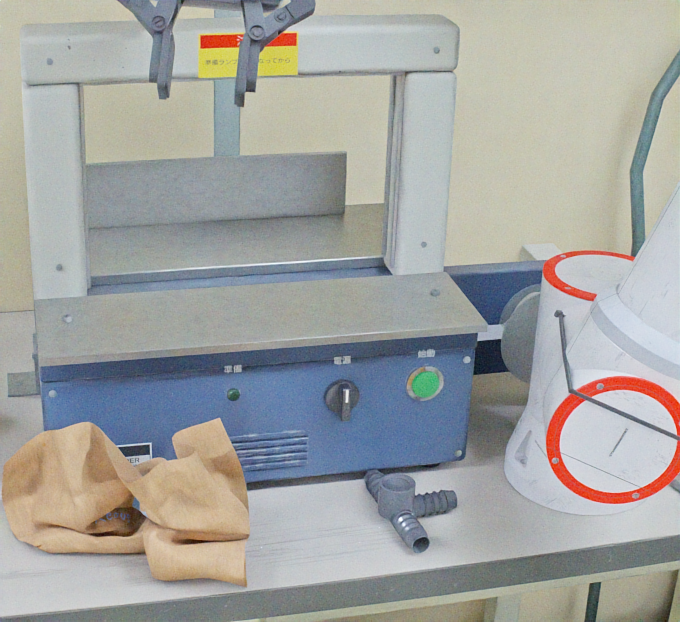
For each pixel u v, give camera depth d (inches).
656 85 62.13
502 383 56.18
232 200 53.81
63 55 42.97
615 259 47.38
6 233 59.48
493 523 46.32
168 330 44.45
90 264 49.42
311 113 60.77
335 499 47.41
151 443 45.46
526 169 64.80
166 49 33.61
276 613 42.79
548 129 64.16
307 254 51.11
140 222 53.20
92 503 42.52
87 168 51.67
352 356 45.99
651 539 45.66
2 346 57.53
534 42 62.01
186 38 43.80
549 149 64.65
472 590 44.48
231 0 34.86
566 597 77.71
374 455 48.00
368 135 61.94
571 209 66.41
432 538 45.35
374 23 45.66
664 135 65.94
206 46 44.07
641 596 79.33
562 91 63.48
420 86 46.65
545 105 63.57
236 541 42.08
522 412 53.88
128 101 58.33
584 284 45.14
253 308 46.34
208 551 41.32
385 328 45.25
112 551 43.13
